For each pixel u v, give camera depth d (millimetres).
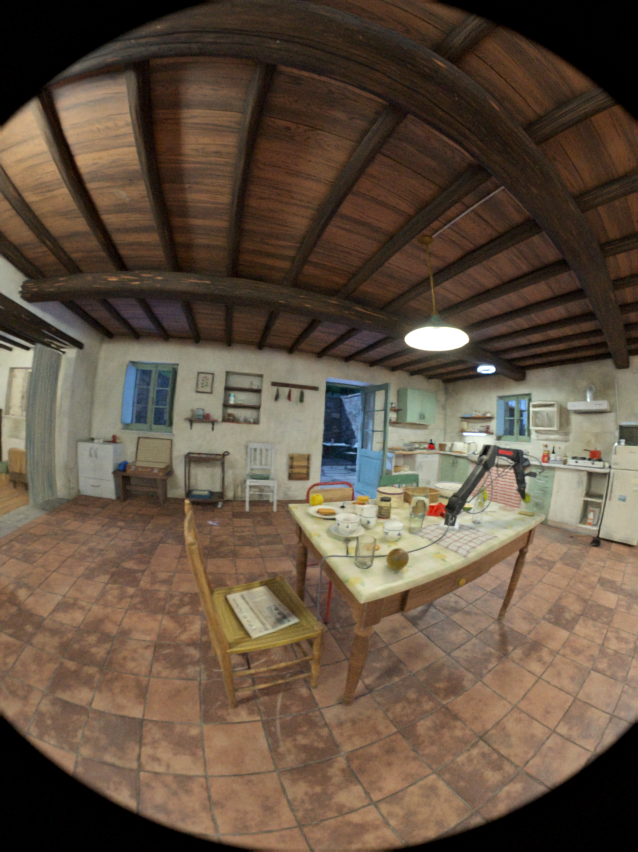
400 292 1945
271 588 981
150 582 1280
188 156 622
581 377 2364
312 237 1263
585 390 2309
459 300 1886
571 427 2529
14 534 963
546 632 753
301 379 4003
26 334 1309
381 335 3030
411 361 4039
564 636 649
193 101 338
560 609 887
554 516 2262
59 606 665
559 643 620
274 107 444
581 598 883
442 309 2118
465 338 1153
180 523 2414
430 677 719
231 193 926
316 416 4092
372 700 629
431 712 509
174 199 883
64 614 636
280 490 3867
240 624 711
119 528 1905
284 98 404
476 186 673
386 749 359
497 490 3247
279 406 3872
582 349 1975
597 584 927
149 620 926
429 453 4458
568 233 582
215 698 564
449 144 534
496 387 3932
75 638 536
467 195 796
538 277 1159
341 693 680
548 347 2345
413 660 857
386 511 1167
